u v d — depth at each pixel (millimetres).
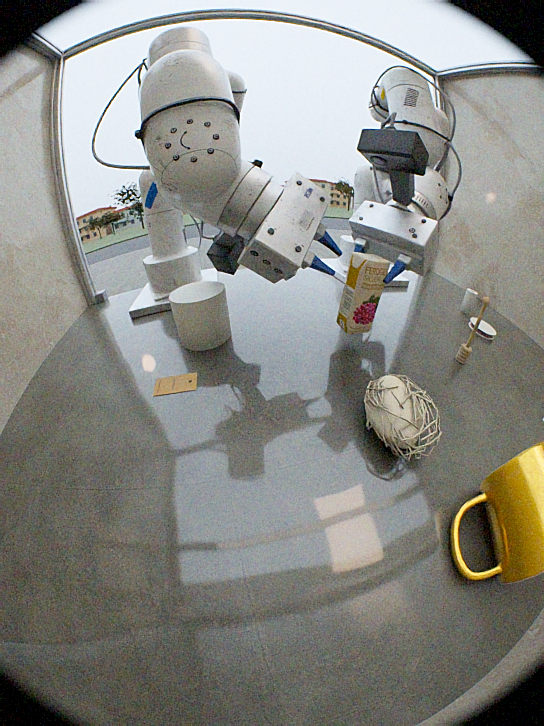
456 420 196
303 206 184
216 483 170
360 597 93
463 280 536
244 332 341
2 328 206
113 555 113
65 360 315
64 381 271
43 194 246
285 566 118
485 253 417
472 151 277
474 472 146
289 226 180
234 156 118
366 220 228
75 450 184
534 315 305
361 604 89
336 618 84
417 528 124
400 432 156
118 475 169
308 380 258
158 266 393
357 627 76
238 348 310
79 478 160
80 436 198
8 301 216
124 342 342
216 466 182
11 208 168
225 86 81
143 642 62
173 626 78
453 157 355
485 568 76
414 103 122
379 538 125
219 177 124
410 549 113
